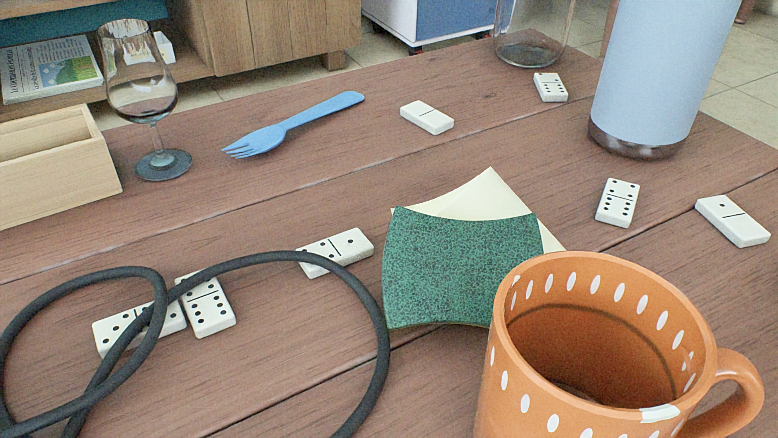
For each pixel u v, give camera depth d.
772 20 1.884
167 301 0.326
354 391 0.303
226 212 0.420
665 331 0.238
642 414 0.187
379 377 0.302
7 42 1.483
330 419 0.291
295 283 0.363
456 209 0.346
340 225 0.407
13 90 1.249
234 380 0.308
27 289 0.358
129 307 0.347
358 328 0.336
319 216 0.415
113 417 0.291
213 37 1.316
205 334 0.328
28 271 0.370
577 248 0.391
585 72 0.599
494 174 0.361
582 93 0.563
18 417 0.290
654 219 0.415
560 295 0.261
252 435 0.284
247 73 1.555
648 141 0.453
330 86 0.571
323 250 0.374
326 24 1.444
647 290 0.240
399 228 0.319
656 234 0.402
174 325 0.328
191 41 1.451
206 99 1.441
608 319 0.262
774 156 0.480
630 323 0.255
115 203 0.425
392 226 0.320
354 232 0.388
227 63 1.368
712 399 0.301
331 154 0.477
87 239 0.394
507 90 0.567
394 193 0.437
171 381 0.307
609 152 0.483
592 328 0.270
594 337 0.273
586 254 0.246
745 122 1.374
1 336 0.321
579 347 0.281
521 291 0.248
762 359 0.321
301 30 1.416
